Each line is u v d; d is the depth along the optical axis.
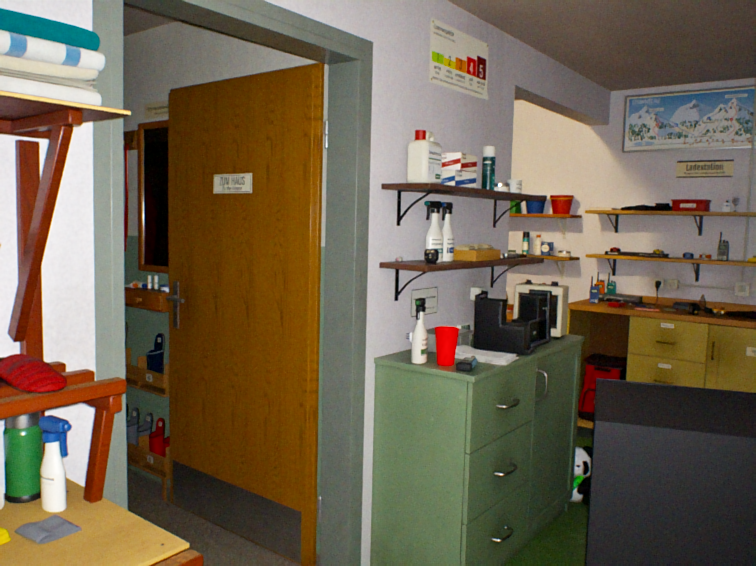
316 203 2.461
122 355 1.642
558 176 4.710
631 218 4.410
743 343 3.624
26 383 1.191
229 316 2.776
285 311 2.565
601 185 4.523
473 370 2.321
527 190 4.864
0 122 1.327
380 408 2.501
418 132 2.424
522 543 2.792
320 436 2.664
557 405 2.929
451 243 2.648
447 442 2.322
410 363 2.411
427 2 2.611
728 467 1.879
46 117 1.247
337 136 2.375
